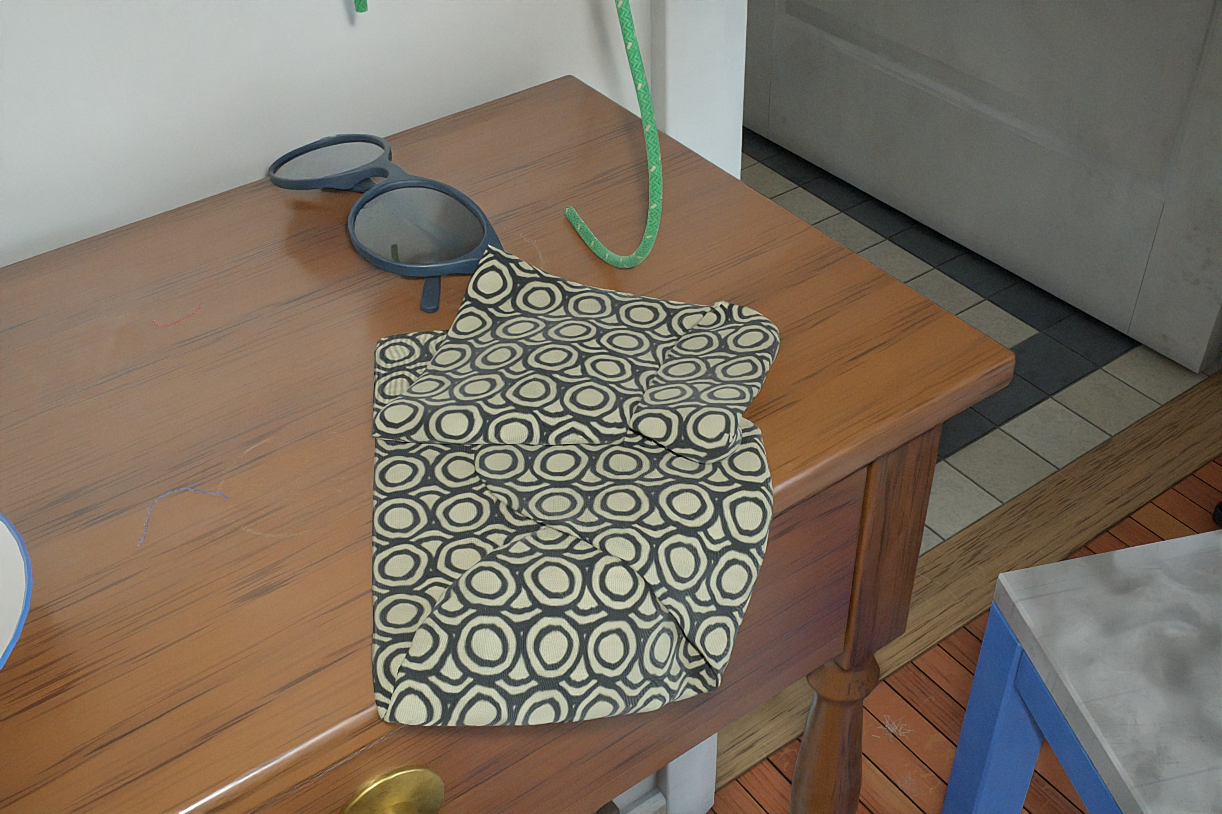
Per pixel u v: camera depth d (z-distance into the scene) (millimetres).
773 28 2108
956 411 485
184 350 505
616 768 505
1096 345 1786
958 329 503
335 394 482
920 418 471
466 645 384
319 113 627
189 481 448
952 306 1864
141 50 561
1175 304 1704
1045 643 508
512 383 460
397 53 635
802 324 508
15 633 363
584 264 543
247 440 463
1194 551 543
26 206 566
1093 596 525
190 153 599
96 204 585
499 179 598
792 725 1322
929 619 1423
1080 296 1827
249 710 373
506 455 447
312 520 432
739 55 756
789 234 557
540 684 390
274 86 606
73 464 456
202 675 383
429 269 508
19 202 564
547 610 395
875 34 1939
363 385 486
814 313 513
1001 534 1518
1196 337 1699
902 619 587
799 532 495
